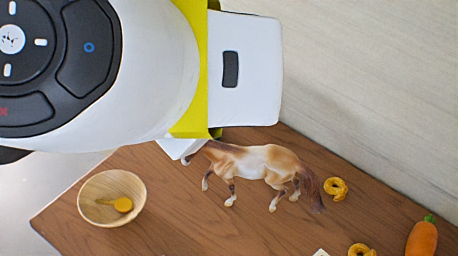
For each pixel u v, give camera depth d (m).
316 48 0.946
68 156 1.497
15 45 0.211
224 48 0.348
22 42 0.211
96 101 0.219
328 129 1.039
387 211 0.977
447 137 0.872
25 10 0.210
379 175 1.020
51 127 0.216
